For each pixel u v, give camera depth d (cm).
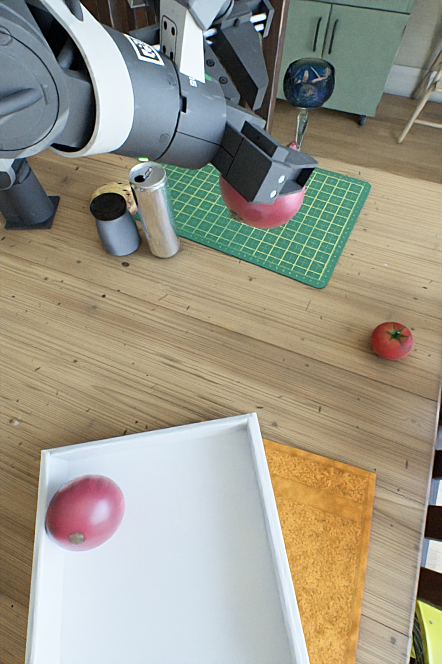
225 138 22.1
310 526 42.1
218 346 54.3
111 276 61.3
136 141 19.3
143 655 36.0
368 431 47.7
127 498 43.0
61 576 39.1
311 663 36.2
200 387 51.2
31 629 33.6
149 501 42.8
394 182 71.2
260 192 21.2
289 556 40.7
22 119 15.2
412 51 201.7
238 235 64.9
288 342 54.4
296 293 58.8
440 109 212.2
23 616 38.9
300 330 55.4
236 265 61.9
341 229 65.0
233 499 42.5
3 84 13.8
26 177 60.7
